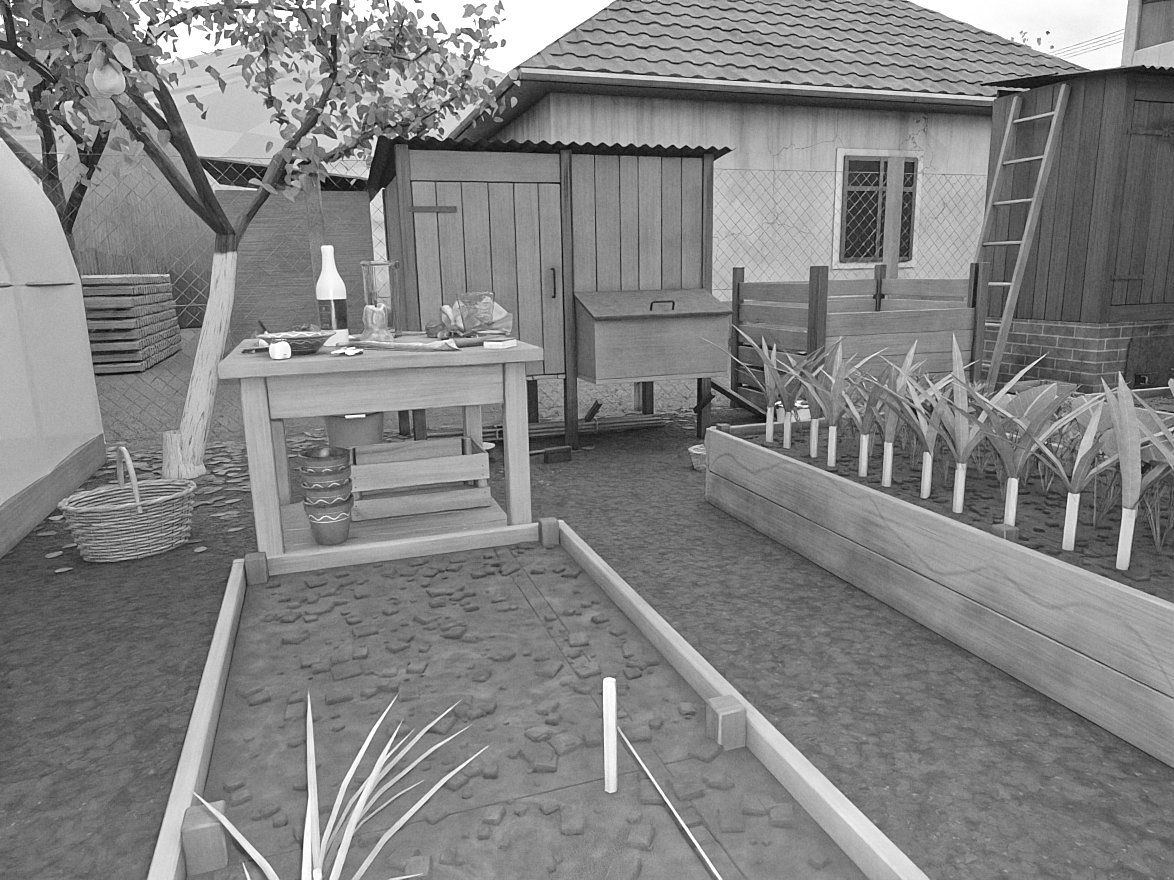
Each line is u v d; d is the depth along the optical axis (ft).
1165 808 4.662
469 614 5.367
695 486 11.723
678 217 13.982
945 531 6.707
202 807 3.161
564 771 3.666
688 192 13.953
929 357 15.948
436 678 4.529
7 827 4.695
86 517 8.833
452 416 17.814
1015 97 18.166
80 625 7.420
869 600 7.628
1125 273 16.880
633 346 13.081
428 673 4.587
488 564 6.277
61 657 6.798
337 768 3.721
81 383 13.093
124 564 8.983
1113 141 16.277
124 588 8.286
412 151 12.351
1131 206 16.574
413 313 12.794
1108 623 5.353
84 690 6.244
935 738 5.393
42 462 10.898
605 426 15.578
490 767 3.670
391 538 7.662
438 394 6.998
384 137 12.033
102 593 8.166
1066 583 5.635
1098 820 4.574
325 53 12.492
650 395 17.372
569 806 3.426
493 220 12.940
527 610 5.412
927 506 7.550
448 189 12.617
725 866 3.065
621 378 13.130
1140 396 13.186
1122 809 4.661
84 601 7.972
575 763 3.723
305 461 7.277
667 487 11.699
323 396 6.688
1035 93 17.898
